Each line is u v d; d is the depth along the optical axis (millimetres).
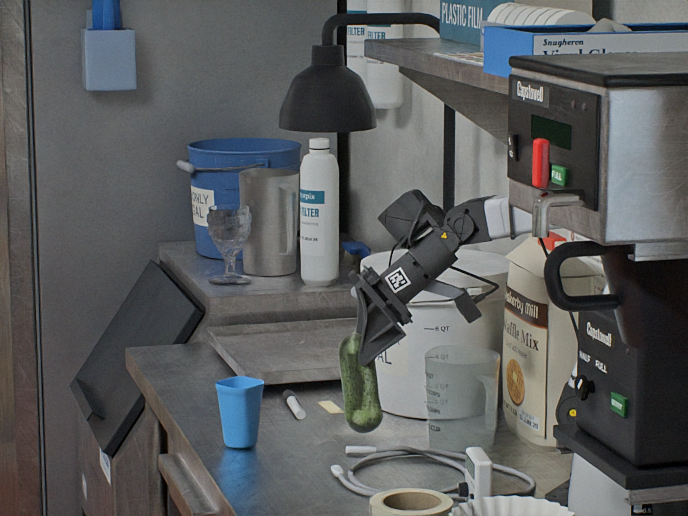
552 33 2131
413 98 3648
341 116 3066
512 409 2752
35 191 3918
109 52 3800
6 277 3995
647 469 1975
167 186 3971
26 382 3967
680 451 1981
